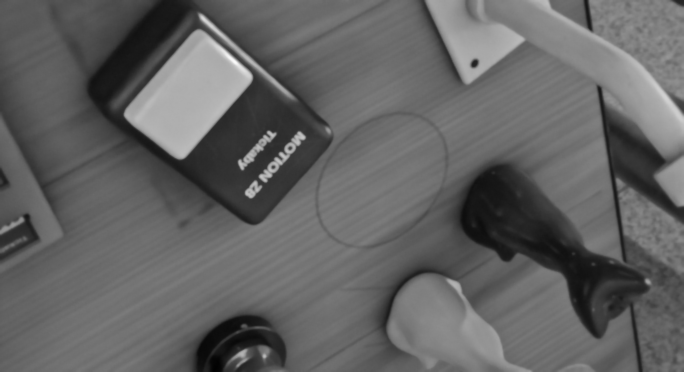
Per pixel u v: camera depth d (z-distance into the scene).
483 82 0.620
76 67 0.506
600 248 0.729
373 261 0.643
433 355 0.643
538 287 0.718
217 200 0.540
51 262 0.545
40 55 0.495
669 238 0.968
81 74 0.509
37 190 0.500
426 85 0.603
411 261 0.656
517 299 0.714
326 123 0.552
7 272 0.537
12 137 0.484
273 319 0.628
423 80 0.600
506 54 0.611
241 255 0.597
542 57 0.632
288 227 0.603
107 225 0.551
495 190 0.635
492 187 0.636
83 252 0.551
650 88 0.499
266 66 0.552
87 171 0.532
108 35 0.506
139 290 0.577
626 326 0.780
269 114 0.528
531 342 0.740
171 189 0.558
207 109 0.502
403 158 0.618
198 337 0.609
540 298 0.724
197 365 0.611
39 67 0.498
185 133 0.502
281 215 0.597
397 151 0.614
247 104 0.520
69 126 0.517
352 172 0.606
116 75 0.495
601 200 0.709
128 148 0.537
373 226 0.631
